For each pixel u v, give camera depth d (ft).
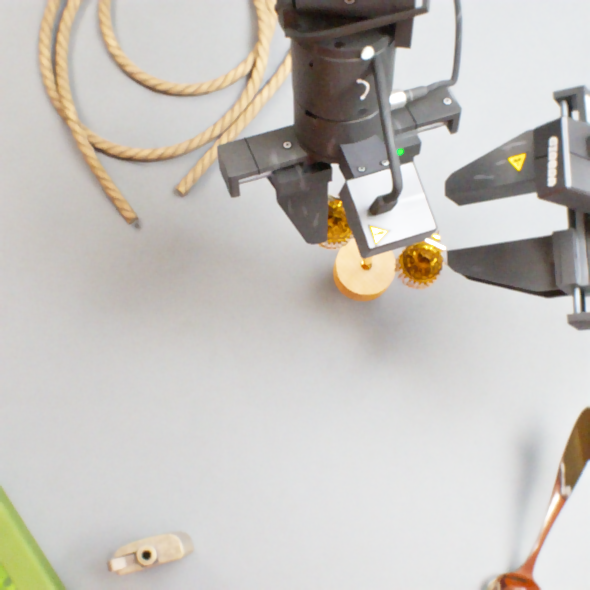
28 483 2.568
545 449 2.591
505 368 2.636
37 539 2.538
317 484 2.570
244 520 2.550
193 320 2.662
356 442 2.593
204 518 2.550
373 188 1.805
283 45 2.834
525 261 2.019
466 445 2.592
